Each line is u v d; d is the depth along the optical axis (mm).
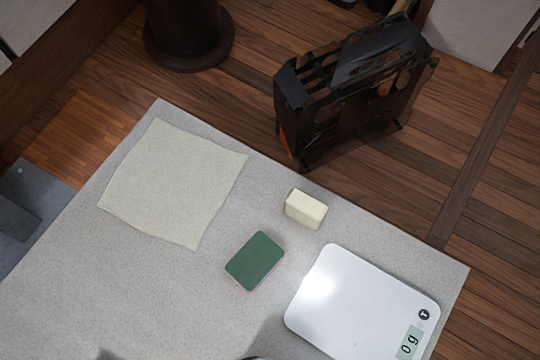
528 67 1937
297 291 767
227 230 831
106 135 1876
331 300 759
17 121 1868
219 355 749
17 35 1634
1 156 1859
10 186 1787
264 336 757
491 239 1655
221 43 1998
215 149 895
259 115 1895
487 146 1801
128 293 793
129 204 855
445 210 1703
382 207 1717
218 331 763
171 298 787
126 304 786
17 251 1683
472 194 1725
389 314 747
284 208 814
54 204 1750
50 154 1850
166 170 881
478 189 1732
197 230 830
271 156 1818
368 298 758
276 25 2077
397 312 748
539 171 1752
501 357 1502
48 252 828
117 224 844
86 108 1931
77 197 868
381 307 752
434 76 1938
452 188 1737
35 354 760
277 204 848
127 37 2078
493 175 1752
